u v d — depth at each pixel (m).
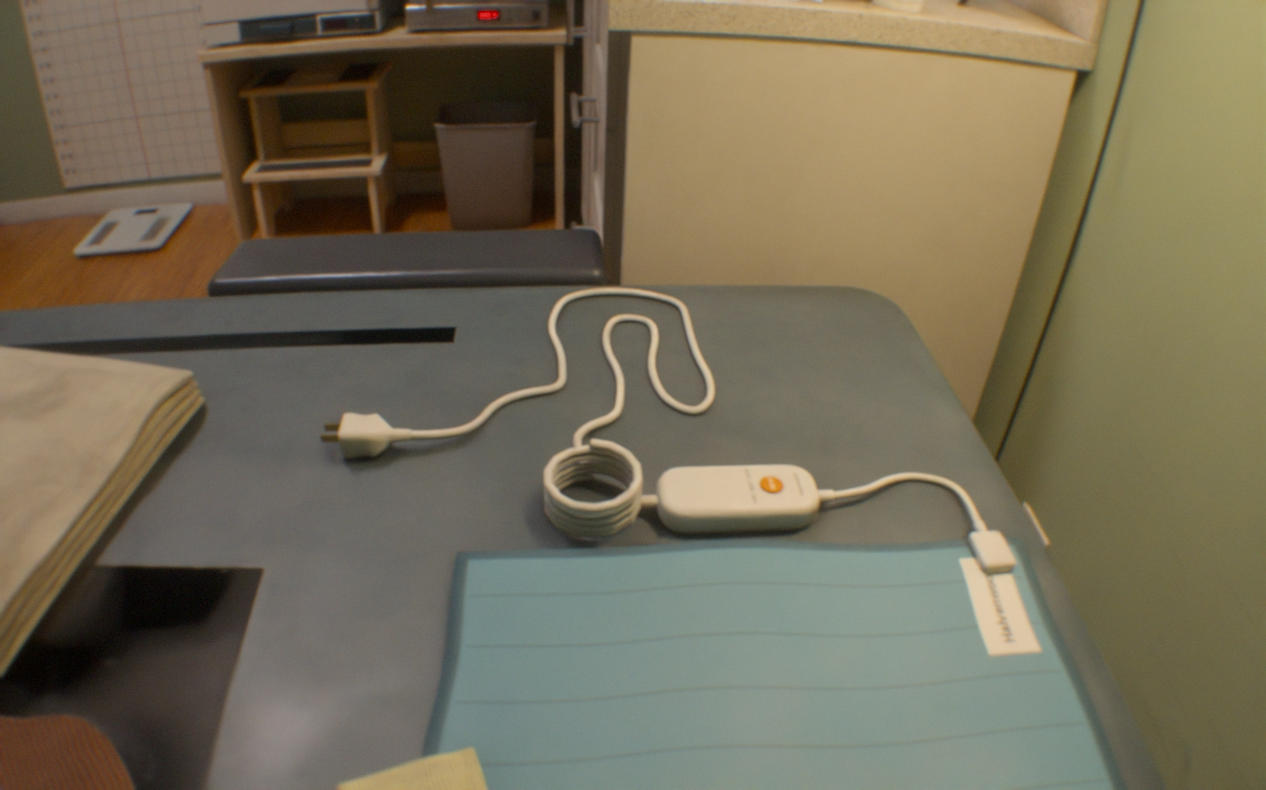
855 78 0.764
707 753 0.424
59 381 0.589
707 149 0.802
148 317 0.750
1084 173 0.798
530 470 0.600
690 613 0.497
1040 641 0.481
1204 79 0.597
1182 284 0.658
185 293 1.995
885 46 0.745
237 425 0.627
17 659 0.439
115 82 2.145
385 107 2.232
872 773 0.415
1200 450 0.643
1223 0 0.555
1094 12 0.722
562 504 0.532
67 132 2.213
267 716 0.431
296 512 0.556
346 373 0.685
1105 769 0.409
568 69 2.296
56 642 0.453
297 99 2.269
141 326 0.737
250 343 0.717
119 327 0.735
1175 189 0.656
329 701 0.442
